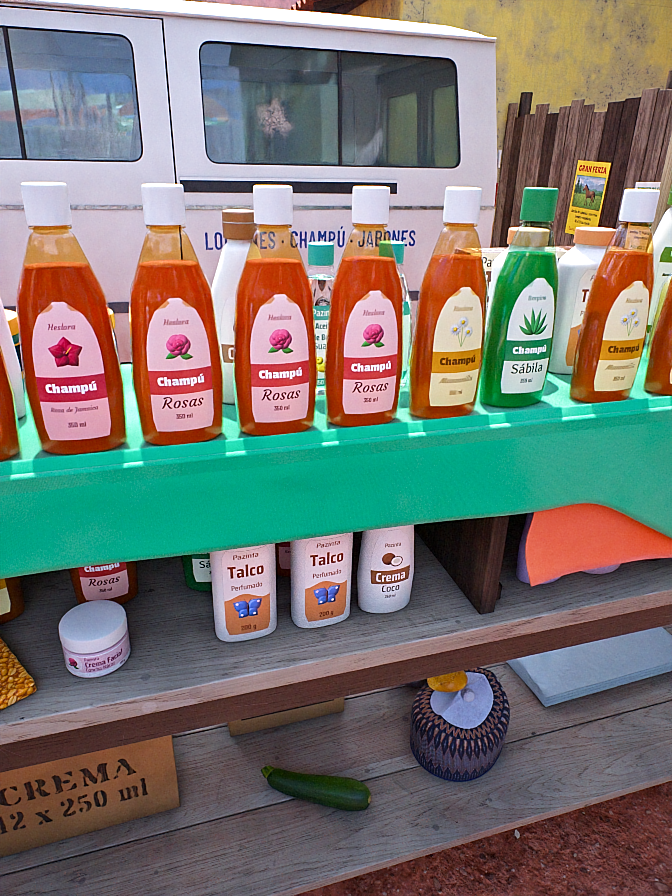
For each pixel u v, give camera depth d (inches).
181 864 40.00
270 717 49.13
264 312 20.68
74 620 25.96
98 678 25.76
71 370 19.61
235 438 22.47
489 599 29.57
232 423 23.72
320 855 40.71
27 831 39.90
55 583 31.33
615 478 26.90
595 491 26.84
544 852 50.76
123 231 109.10
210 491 21.60
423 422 23.56
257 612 27.43
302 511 22.94
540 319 24.32
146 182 107.51
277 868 39.91
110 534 21.05
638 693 53.75
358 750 47.97
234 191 111.92
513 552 34.70
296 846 41.21
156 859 40.25
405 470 23.61
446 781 45.75
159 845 41.07
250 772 46.06
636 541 29.74
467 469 24.42
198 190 110.17
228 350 24.38
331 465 22.64
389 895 47.54
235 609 27.03
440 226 125.34
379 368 22.60
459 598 30.96
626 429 26.10
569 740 49.23
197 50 103.95
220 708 28.97
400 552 28.46
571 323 28.94
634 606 31.68
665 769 47.06
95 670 25.54
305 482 22.58
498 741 45.48
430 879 48.66
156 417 21.10
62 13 97.27
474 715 46.23
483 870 49.38
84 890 38.47
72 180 104.24
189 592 30.92
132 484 20.74
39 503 20.05
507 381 25.14
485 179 124.76
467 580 30.68
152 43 101.84
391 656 28.10
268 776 44.56
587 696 53.32
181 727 28.75
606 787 45.60
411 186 120.90
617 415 25.70
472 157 122.69
